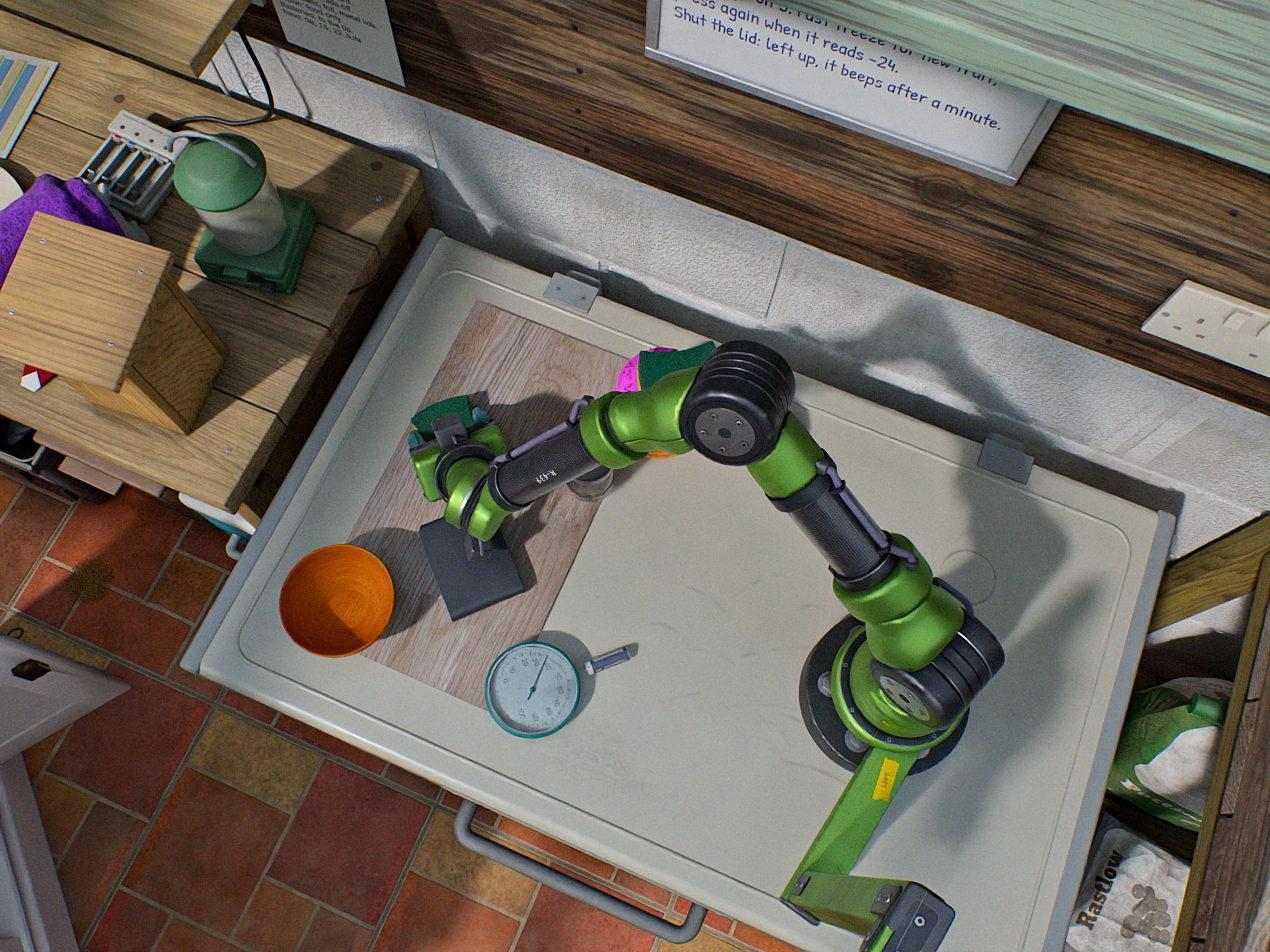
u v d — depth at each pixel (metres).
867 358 1.328
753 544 1.188
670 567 1.178
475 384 1.244
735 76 0.962
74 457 1.729
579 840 1.083
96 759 1.913
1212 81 0.405
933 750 1.070
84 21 0.852
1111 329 1.082
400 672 1.131
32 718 1.725
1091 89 0.413
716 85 0.996
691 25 0.928
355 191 1.293
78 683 1.703
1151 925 1.582
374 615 1.137
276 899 1.840
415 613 1.152
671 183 1.166
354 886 1.849
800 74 0.927
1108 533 1.199
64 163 1.300
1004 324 1.150
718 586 1.171
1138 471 1.307
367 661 1.138
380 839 1.875
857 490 1.211
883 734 1.020
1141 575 1.183
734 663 1.143
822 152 1.019
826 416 1.241
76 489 1.968
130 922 1.824
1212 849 1.056
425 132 1.278
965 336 1.197
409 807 1.894
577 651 1.145
